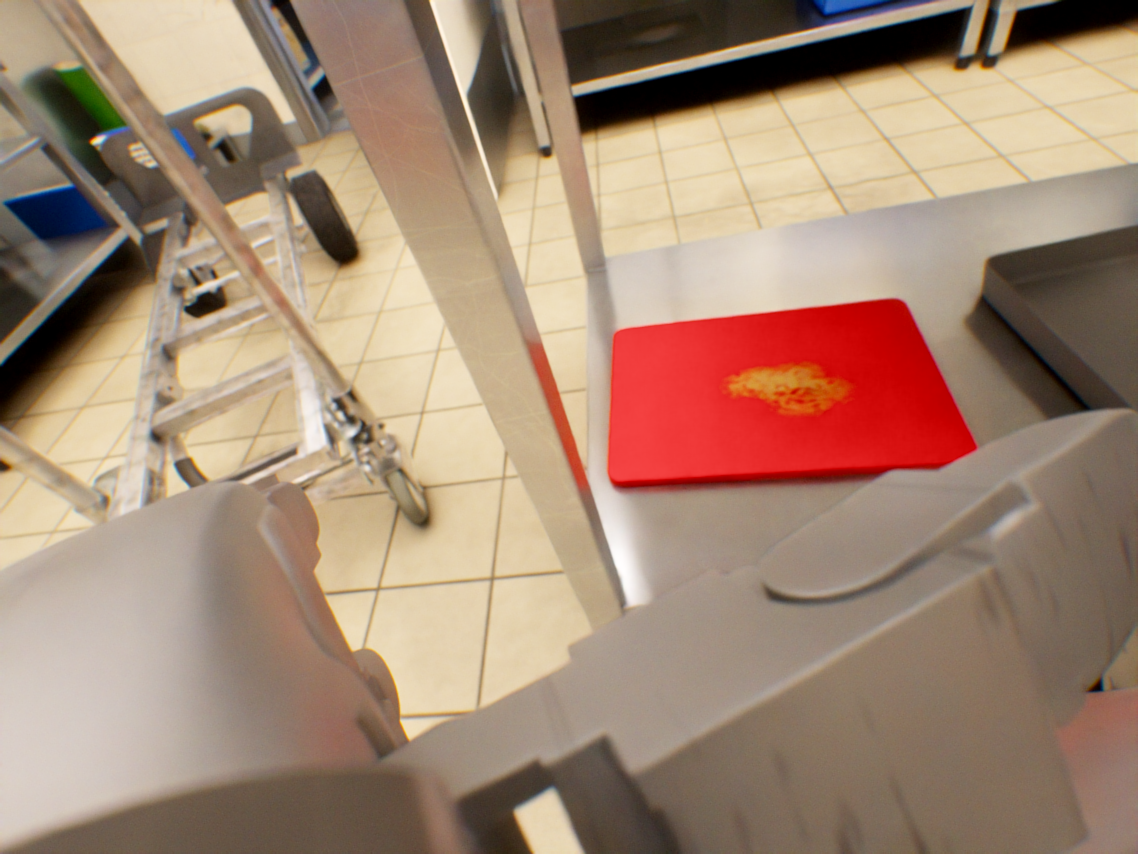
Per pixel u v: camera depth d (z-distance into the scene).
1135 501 0.066
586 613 0.590
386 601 0.939
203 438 1.324
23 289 1.616
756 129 1.765
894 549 0.053
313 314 1.586
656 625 0.057
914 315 0.774
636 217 1.570
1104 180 0.877
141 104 0.571
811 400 0.696
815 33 1.672
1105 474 0.063
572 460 0.417
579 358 1.236
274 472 0.807
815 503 0.622
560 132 0.832
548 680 0.055
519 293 0.320
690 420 0.715
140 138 0.587
